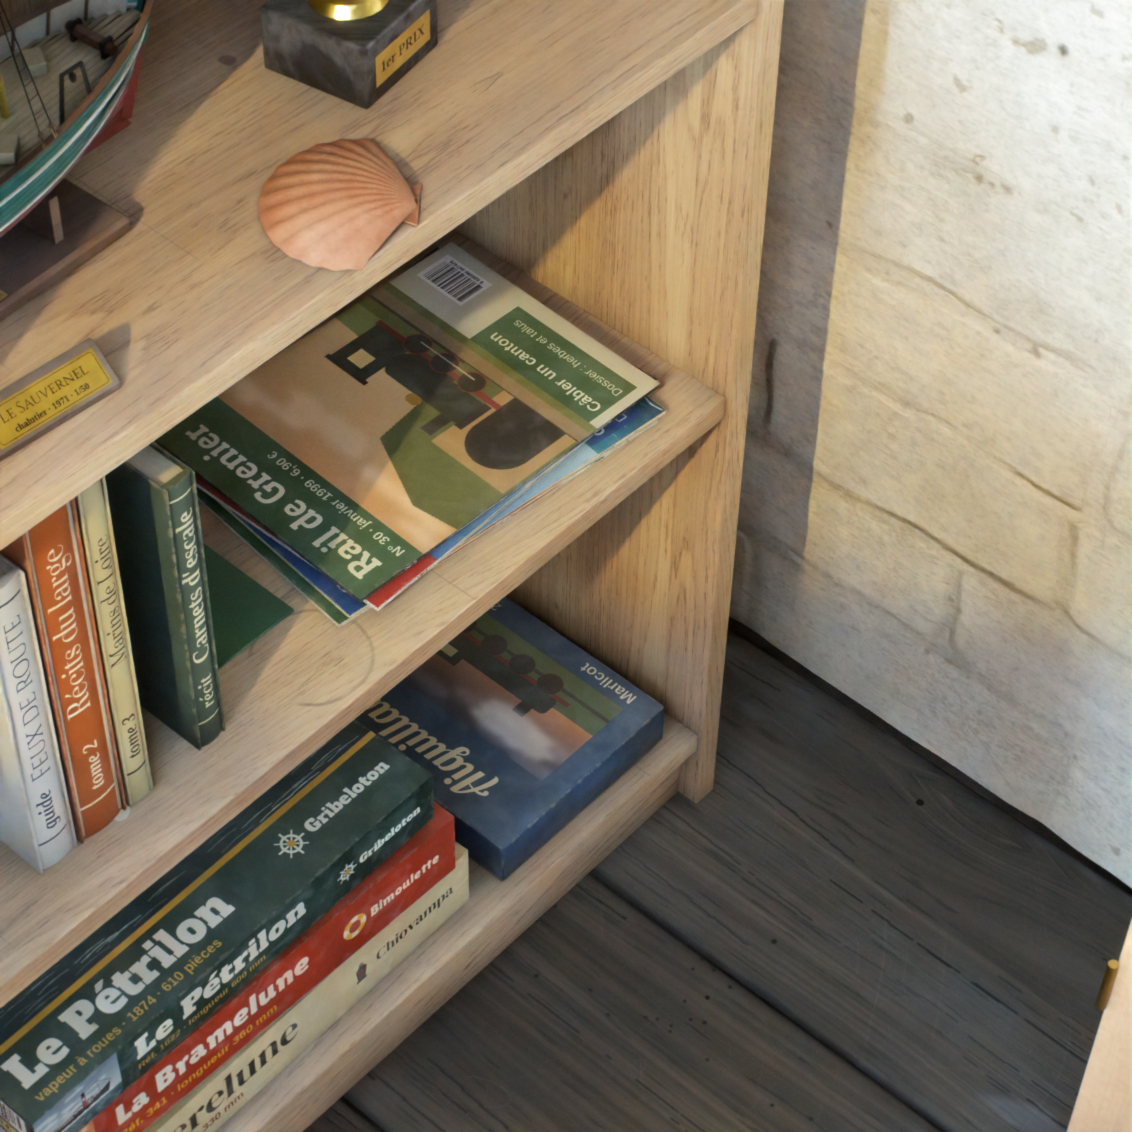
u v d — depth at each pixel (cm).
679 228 187.5
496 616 224.2
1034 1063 212.8
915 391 207.4
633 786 219.2
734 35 172.5
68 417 142.6
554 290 201.7
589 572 220.3
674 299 192.3
